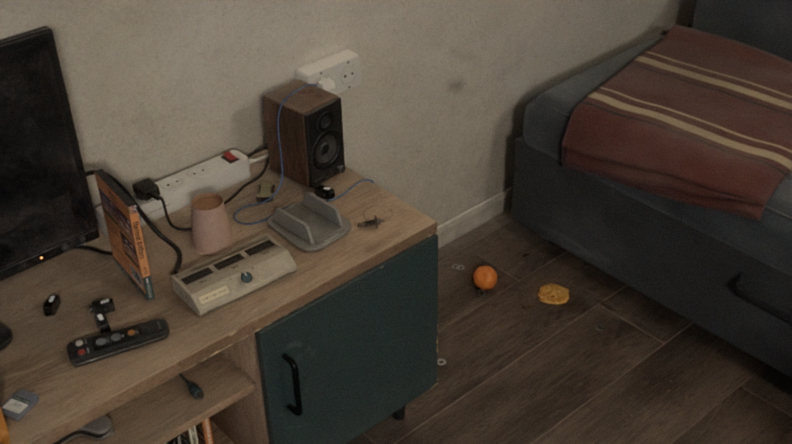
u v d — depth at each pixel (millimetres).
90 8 1723
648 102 2354
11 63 1484
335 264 1764
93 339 1587
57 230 1658
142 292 1695
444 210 2636
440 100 2439
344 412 1913
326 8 2075
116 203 1629
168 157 1966
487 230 2729
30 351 1596
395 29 2234
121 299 1697
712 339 2355
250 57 1997
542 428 2138
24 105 1525
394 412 2155
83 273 1758
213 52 1932
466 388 2240
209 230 1769
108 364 1567
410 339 1957
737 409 2172
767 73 2470
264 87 2053
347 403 1907
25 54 1492
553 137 2426
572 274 2565
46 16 1677
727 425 2135
